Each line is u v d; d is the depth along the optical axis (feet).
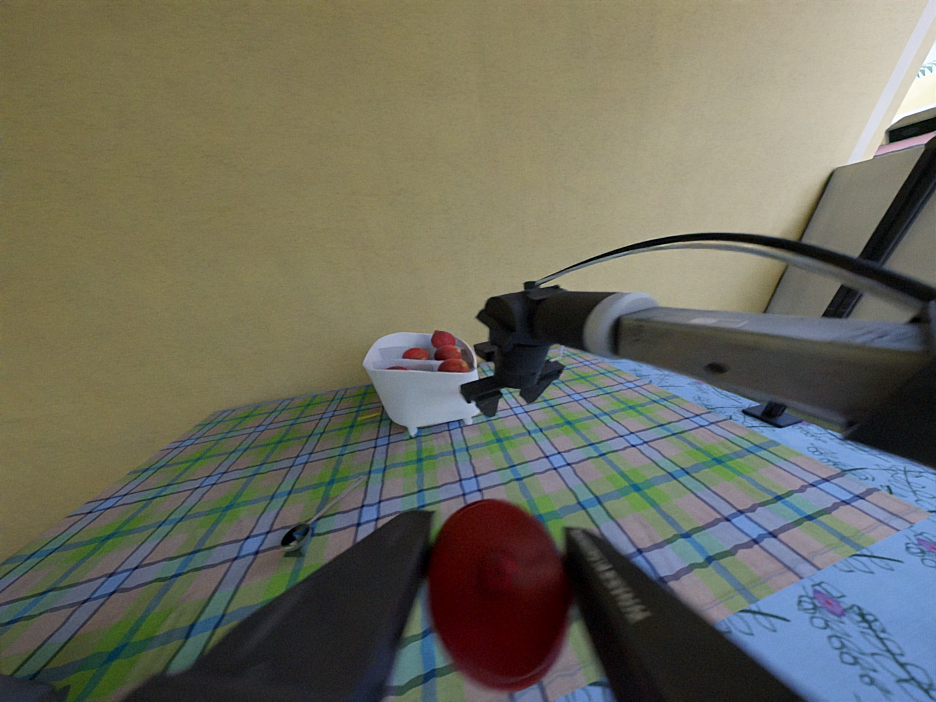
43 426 2.196
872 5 2.354
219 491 1.445
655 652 0.167
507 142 2.109
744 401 1.762
